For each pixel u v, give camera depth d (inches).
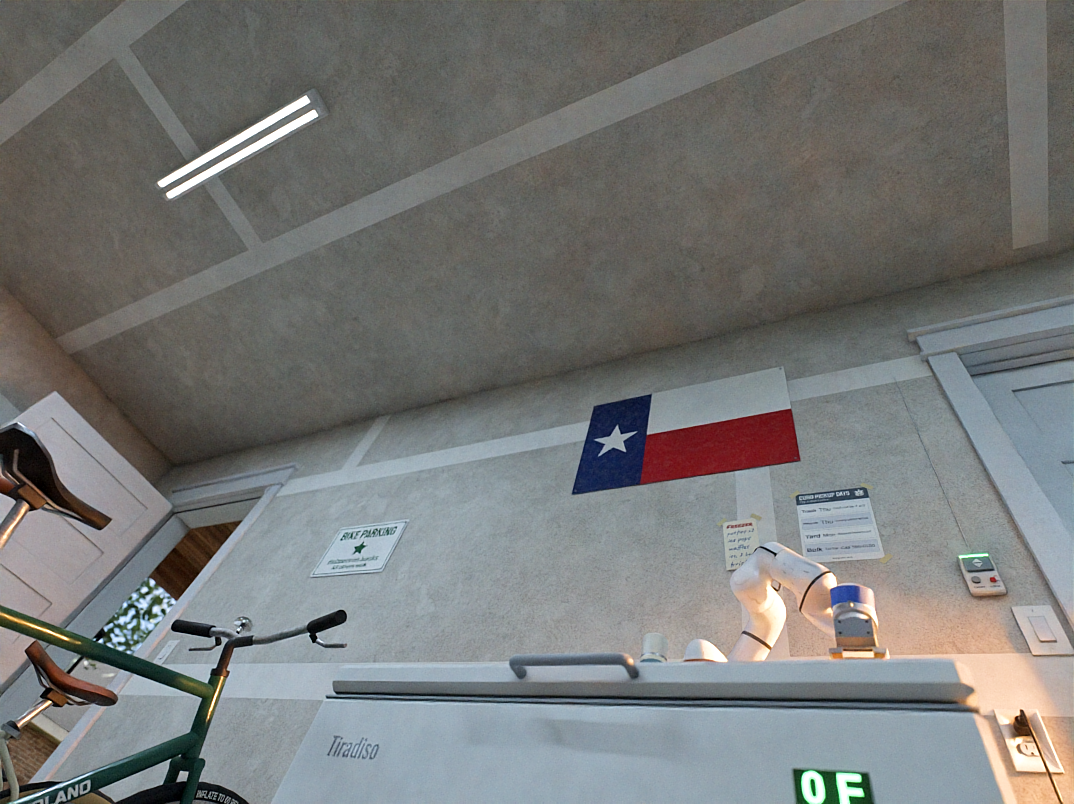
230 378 158.73
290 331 143.57
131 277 145.76
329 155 114.33
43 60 116.90
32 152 130.70
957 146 89.05
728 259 107.70
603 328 122.38
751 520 76.58
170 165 124.16
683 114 95.53
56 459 140.16
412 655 81.96
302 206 122.40
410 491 117.31
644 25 89.62
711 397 101.21
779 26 85.69
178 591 197.05
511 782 33.23
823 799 26.68
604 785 31.06
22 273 154.28
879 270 102.38
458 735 37.04
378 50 100.86
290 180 119.52
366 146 111.49
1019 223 93.03
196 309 146.83
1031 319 83.62
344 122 109.75
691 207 103.88
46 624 43.40
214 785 51.57
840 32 84.40
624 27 90.39
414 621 87.24
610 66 93.98
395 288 128.88
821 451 81.19
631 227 108.57
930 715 27.60
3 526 42.48
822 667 31.18
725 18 86.68
